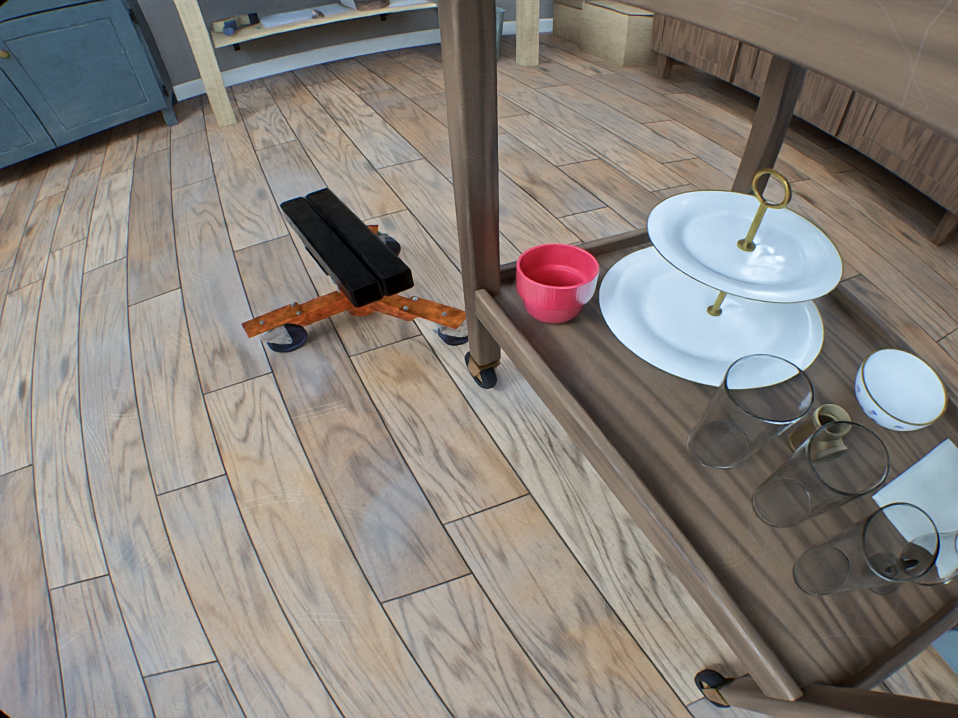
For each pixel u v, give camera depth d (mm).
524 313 640
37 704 521
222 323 988
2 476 757
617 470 487
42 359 939
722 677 523
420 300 887
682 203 558
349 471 793
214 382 899
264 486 775
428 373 907
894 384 549
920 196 1320
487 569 696
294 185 1288
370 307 920
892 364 546
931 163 1007
